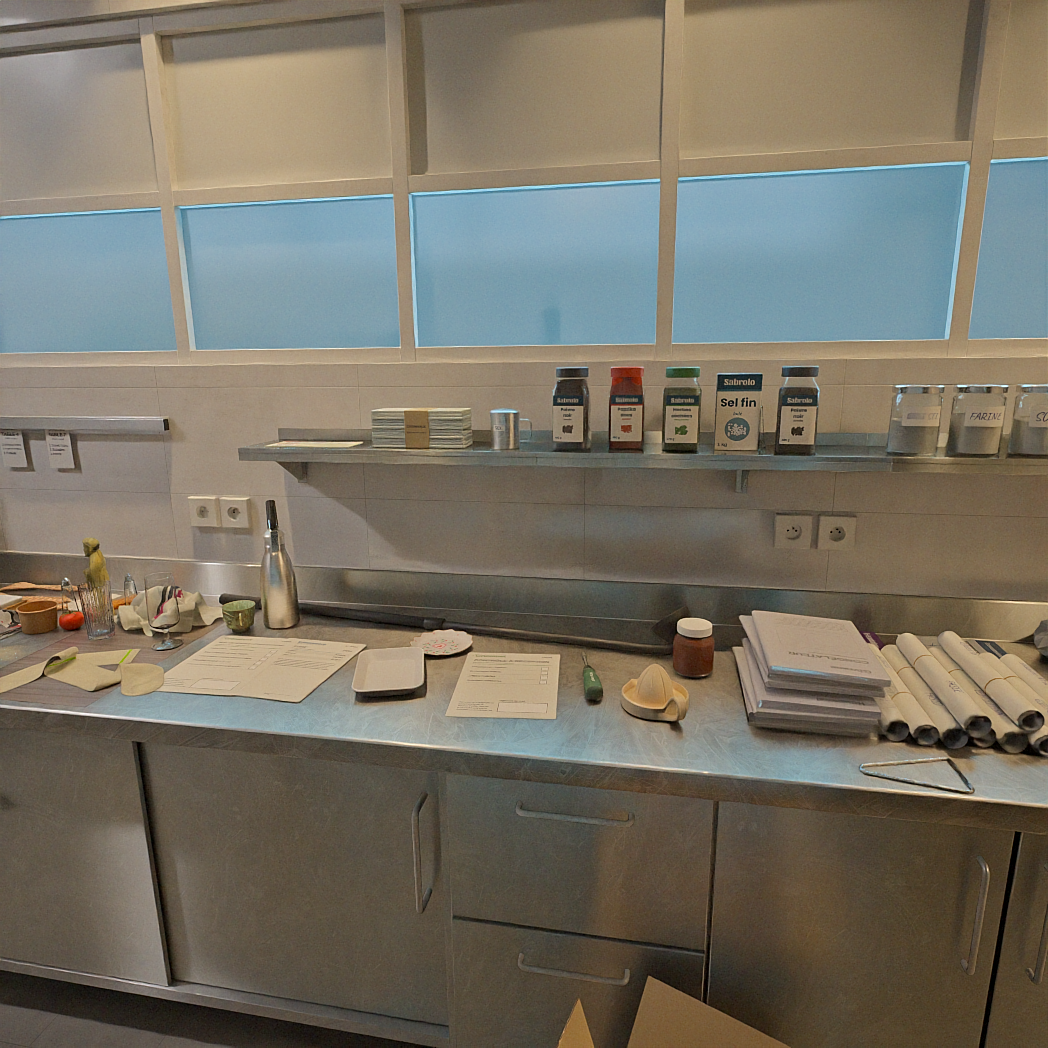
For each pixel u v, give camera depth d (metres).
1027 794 1.090
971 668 1.376
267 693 1.443
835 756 1.199
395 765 1.264
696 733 1.277
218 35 1.765
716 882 1.231
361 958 1.499
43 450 2.079
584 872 1.277
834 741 1.245
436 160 1.733
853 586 1.727
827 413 1.650
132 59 1.819
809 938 1.222
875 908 1.186
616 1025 1.339
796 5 1.522
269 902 1.512
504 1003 1.377
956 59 1.490
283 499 1.966
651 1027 1.193
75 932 1.616
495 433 1.656
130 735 1.363
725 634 1.731
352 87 1.732
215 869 1.520
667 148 1.607
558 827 1.266
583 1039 1.129
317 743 1.286
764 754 1.207
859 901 1.188
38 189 1.948
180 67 1.800
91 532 2.111
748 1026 1.163
